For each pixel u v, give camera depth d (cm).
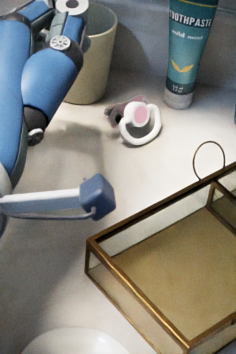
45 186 79.2
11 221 75.8
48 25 69.6
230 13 88.7
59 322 67.6
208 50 91.1
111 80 92.5
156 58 93.3
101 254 67.1
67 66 62.3
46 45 63.3
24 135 57.8
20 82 59.4
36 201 51.0
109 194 47.7
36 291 69.8
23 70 60.1
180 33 82.7
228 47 90.2
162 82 93.0
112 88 91.4
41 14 67.3
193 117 88.9
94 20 87.6
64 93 62.1
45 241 74.1
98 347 65.1
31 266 71.8
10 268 71.4
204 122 88.4
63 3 66.5
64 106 88.4
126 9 89.1
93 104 89.0
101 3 89.1
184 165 83.1
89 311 68.7
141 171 81.9
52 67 61.1
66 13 65.6
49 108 60.3
